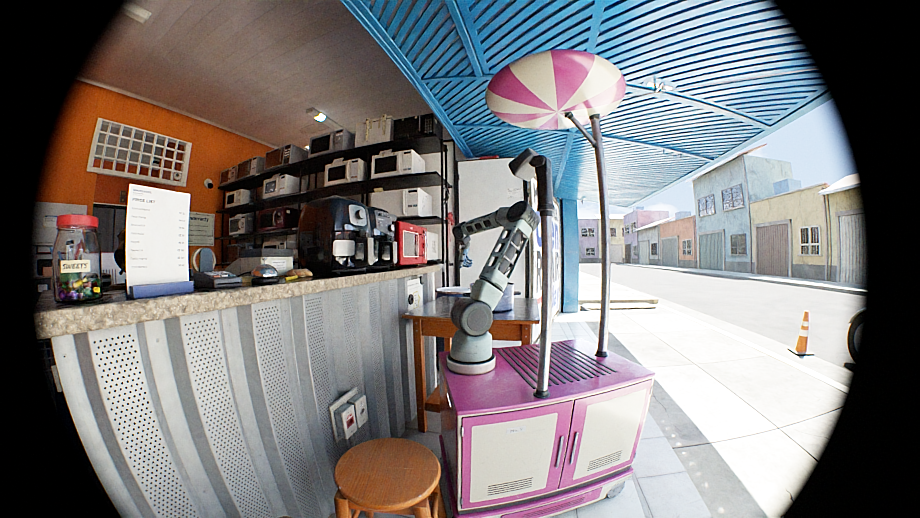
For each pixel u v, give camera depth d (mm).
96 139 1545
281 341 679
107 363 237
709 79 921
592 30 942
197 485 360
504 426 715
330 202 1016
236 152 3931
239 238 3763
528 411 724
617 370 867
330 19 1947
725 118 1146
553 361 1022
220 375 505
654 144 1887
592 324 3807
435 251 3000
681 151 1808
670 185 2669
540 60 738
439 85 1755
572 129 2052
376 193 2797
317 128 4346
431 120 2638
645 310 4422
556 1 826
